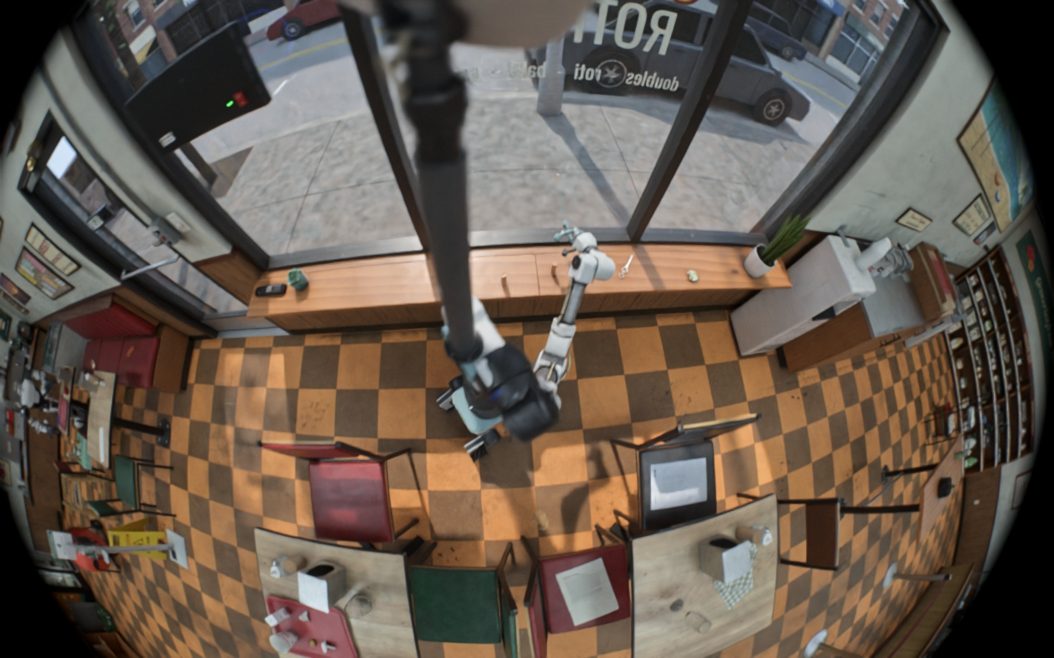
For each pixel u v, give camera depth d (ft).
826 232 3.808
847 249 3.552
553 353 3.441
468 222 1.126
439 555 4.895
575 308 3.332
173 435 5.283
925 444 4.822
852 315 4.074
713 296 6.114
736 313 6.500
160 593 3.032
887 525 4.051
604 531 4.603
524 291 4.141
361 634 2.433
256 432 5.601
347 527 3.770
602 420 5.948
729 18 1.447
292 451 3.226
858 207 3.095
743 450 5.602
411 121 0.685
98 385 3.270
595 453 5.701
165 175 2.060
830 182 2.931
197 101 1.327
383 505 3.950
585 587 3.509
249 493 5.031
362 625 2.494
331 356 6.363
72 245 1.835
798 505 4.950
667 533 3.043
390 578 2.810
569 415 5.989
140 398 5.528
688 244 4.505
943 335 6.541
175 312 4.953
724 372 6.299
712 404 6.028
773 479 5.282
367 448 5.652
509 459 5.660
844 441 5.433
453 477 5.506
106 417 3.034
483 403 3.763
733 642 2.236
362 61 1.819
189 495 4.726
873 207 3.005
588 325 6.712
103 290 3.274
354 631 2.440
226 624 3.364
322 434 5.706
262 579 2.559
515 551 4.969
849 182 2.674
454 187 0.914
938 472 2.089
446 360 6.388
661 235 4.471
